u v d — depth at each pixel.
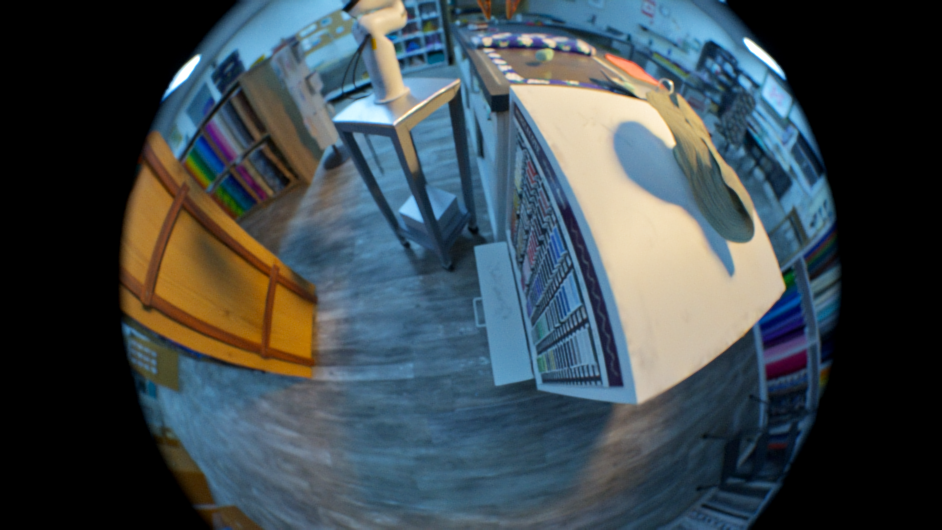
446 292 1.259
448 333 1.174
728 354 0.929
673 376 0.182
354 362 1.130
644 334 0.205
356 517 0.737
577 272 0.330
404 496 0.830
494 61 0.588
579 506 0.750
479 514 0.784
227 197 1.375
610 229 0.256
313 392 1.057
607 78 0.481
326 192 1.683
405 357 1.135
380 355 1.143
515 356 0.781
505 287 0.880
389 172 1.678
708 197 0.242
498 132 0.578
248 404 0.980
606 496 0.750
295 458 0.865
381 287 1.293
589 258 0.285
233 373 1.070
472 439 0.962
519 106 0.405
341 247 1.429
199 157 0.741
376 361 1.130
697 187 0.246
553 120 0.352
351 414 1.015
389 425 0.996
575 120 0.354
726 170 0.201
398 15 0.331
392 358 1.135
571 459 0.878
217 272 0.515
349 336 1.188
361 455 0.921
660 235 0.250
